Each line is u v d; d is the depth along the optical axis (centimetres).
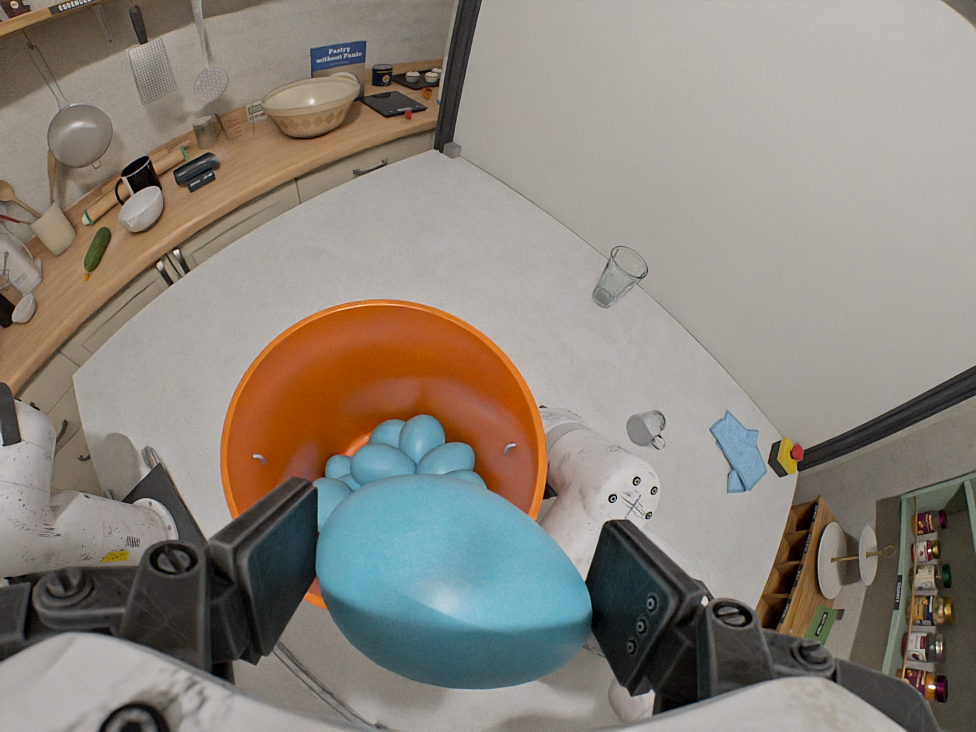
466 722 32.7
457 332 31.2
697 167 51.6
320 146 76.6
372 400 43.6
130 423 40.6
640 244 72.5
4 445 9.8
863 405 45.8
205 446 43.7
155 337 48.8
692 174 53.3
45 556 11.1
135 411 41.9
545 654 5.8
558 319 69.0
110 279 46.3
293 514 6.4
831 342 47.9
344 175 88.4
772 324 58.0
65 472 52.4
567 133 66.0
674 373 69.4
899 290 30.4
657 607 5.2
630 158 60.4
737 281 59.7
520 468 29.1
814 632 47.3
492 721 33.3
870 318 38.0
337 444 45.6
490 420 35.3
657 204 63.2
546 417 43.2
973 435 32.7
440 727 31.7
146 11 28.0
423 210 76.5
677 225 62.9
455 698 34.7
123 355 45.1
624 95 51.3
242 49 59.0
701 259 63.4
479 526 7.0
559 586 6.7
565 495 27.7
